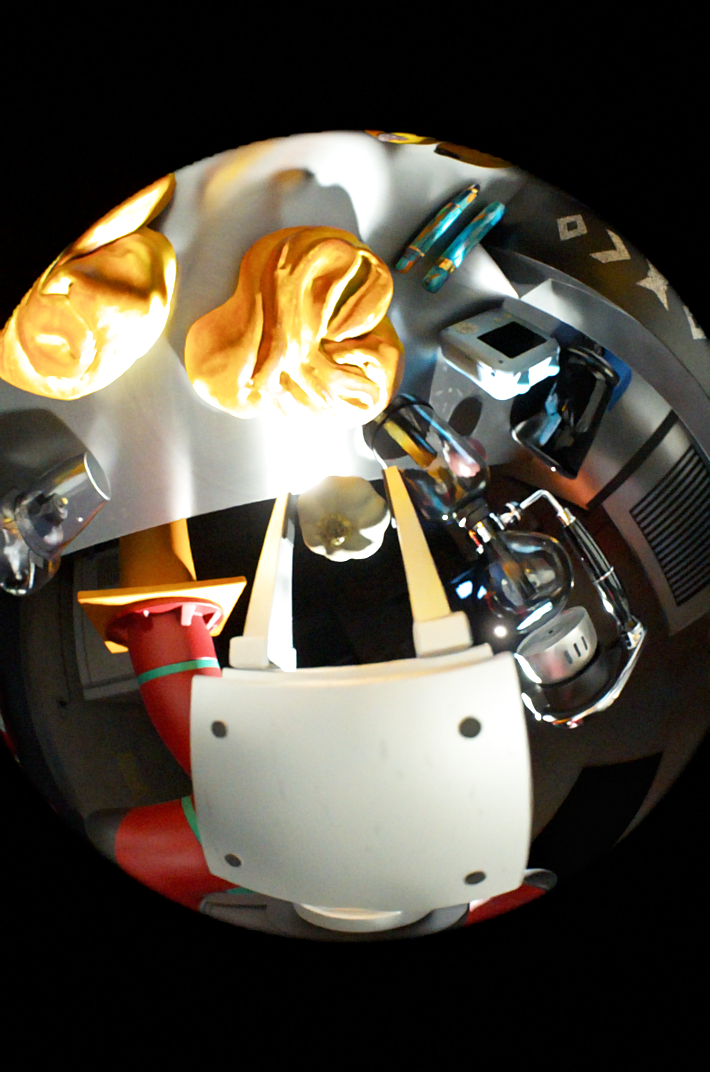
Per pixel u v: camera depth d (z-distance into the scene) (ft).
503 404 1.044
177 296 0.256
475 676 0.178
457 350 0.548
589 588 4.148
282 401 0.445
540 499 4.919
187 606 0.974
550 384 0.884
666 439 1.259
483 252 0.347
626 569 3.304
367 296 0.320
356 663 13.493
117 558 3.390
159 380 0.376
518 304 0.533
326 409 0.542
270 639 0.291
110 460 0.433
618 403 1.552
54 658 1.805
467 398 0.903
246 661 0.266
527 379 0.473
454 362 0.605
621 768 1.281
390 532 10.085
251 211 0.167
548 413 0.927
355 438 0.842
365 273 0.311
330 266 0.264
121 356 0.217
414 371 0.688
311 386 0.445
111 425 0.375
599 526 3.772
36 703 0.968
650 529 1.705
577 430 0.857
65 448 0.321
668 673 1.933
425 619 0.253
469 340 0.510
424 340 0.594
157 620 0.894
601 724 2.716
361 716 0.182
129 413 0.386
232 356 0.330
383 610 15.947
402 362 0.496
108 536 0.589
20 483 0.258
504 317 0.492
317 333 0.357
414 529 0.333
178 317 0.293
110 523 0.562
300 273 0.257
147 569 1.002
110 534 0.589
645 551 1.804
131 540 1.050
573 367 0.751
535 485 2.848
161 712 0.711
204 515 4.530
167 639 0.880
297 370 0.410
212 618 1.156
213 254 0.220
